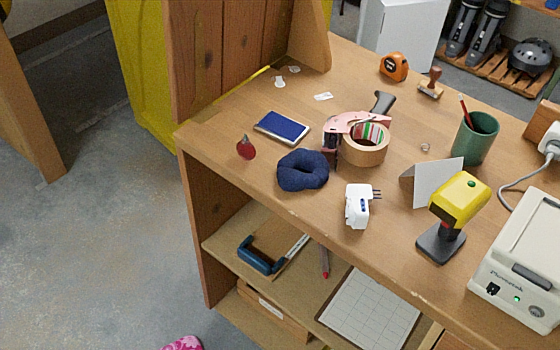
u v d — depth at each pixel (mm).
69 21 2986
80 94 2625
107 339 1746
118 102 2587
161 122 2317
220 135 1097
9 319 1779
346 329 1256
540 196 856
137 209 2133
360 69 1283
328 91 1217
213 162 1052
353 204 920
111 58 2848
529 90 2729
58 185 2204
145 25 1906
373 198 963
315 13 1169
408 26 2579
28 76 2707
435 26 2628
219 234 1438
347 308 1294
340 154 1073
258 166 1040
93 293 1861
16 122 1932
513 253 774
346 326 1261
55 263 1940
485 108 1198
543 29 2819
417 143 1107
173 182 2244
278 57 1291
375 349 1224
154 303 1845
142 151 2365
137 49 2039
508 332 815
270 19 1155
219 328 1791
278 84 1219
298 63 1289
